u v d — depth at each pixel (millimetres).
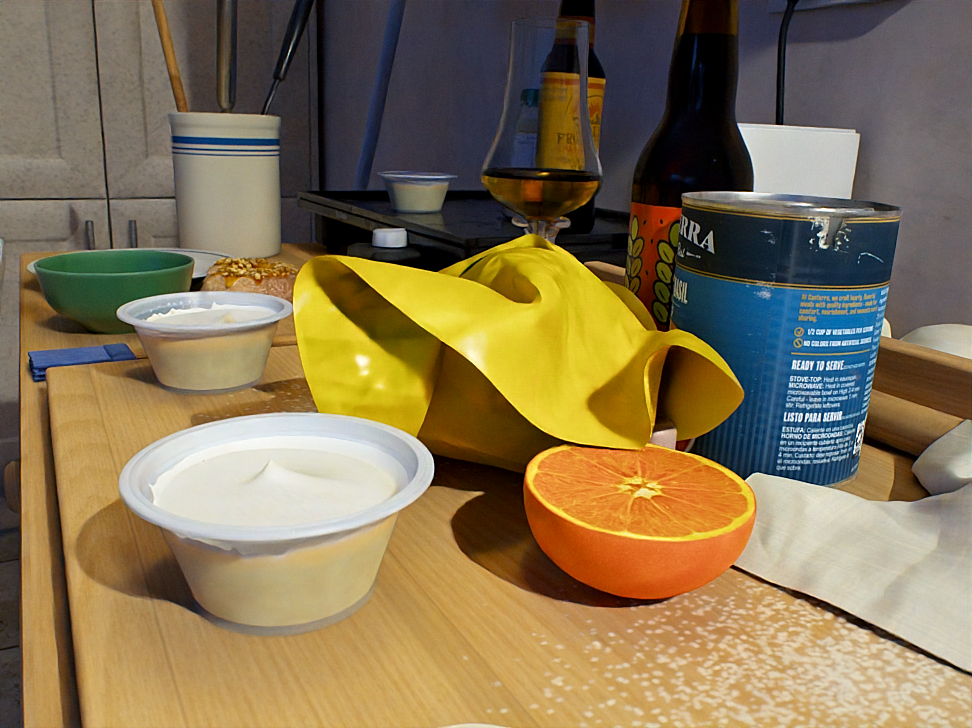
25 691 229
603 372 310
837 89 695
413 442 261
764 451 327
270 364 481
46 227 1643
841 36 686
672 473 267
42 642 249
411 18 1417
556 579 262
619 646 229
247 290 667
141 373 454
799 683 215
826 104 706
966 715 205
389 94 1532
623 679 215
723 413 303
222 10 841
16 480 488
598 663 221
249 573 214
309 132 1854
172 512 229
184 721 193
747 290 315
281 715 197
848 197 676
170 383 421
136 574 255
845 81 687
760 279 312
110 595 243
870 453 378
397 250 716
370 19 1578
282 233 1875
